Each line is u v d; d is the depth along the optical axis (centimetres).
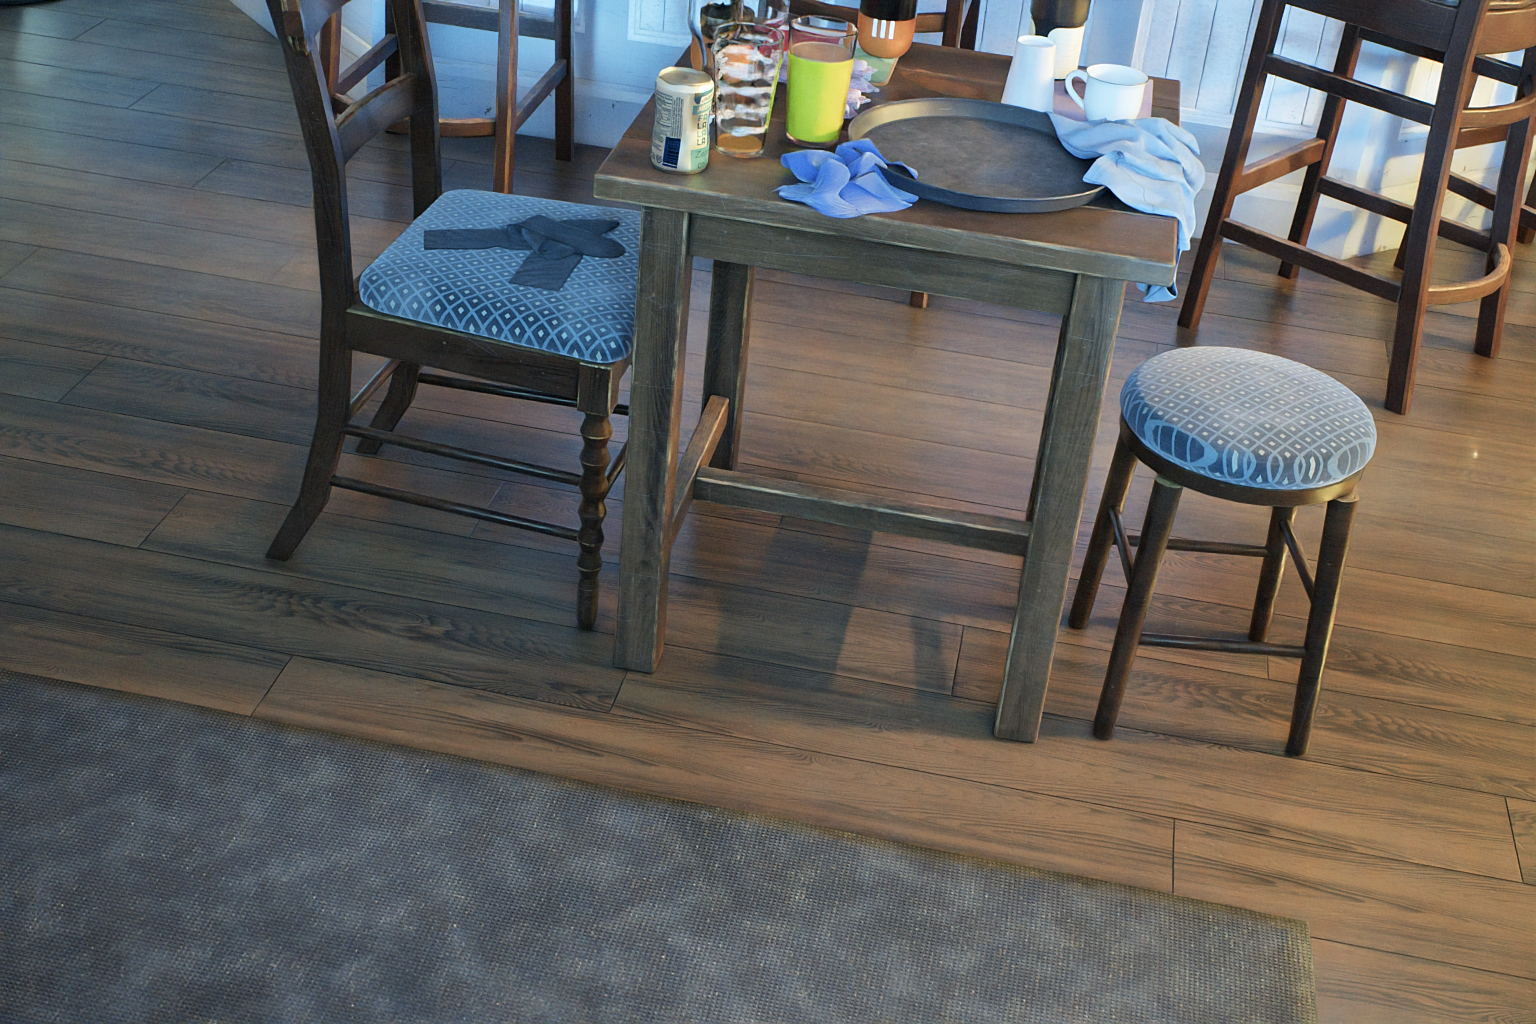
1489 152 451.4
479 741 267.2
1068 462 255.2
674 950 236.3
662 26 443.8
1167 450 260.2
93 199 406.4
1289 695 293.3
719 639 292.6
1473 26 343.4
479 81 454.1
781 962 236.2
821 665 289.3
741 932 239.9
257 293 376.4
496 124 399.0
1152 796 270.0
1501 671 303.8
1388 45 393.7
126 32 493.8
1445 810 273.1
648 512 270.4
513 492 322.9
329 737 264.6
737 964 235.2
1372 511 342.8
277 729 265.1
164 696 269.4
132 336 357.1
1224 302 412.9
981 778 270.0
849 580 309.4
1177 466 260.6
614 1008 227.5
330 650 281.7
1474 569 329.2
